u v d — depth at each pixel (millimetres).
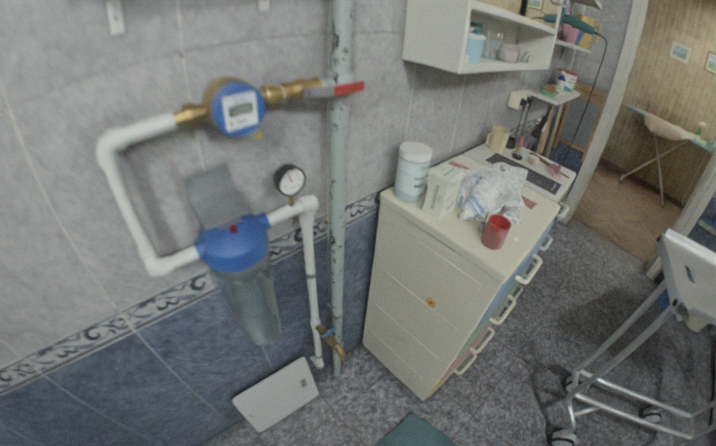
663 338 1201
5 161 224
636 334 1263
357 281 990
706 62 1697
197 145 430
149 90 338
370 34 539
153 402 601
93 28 244
